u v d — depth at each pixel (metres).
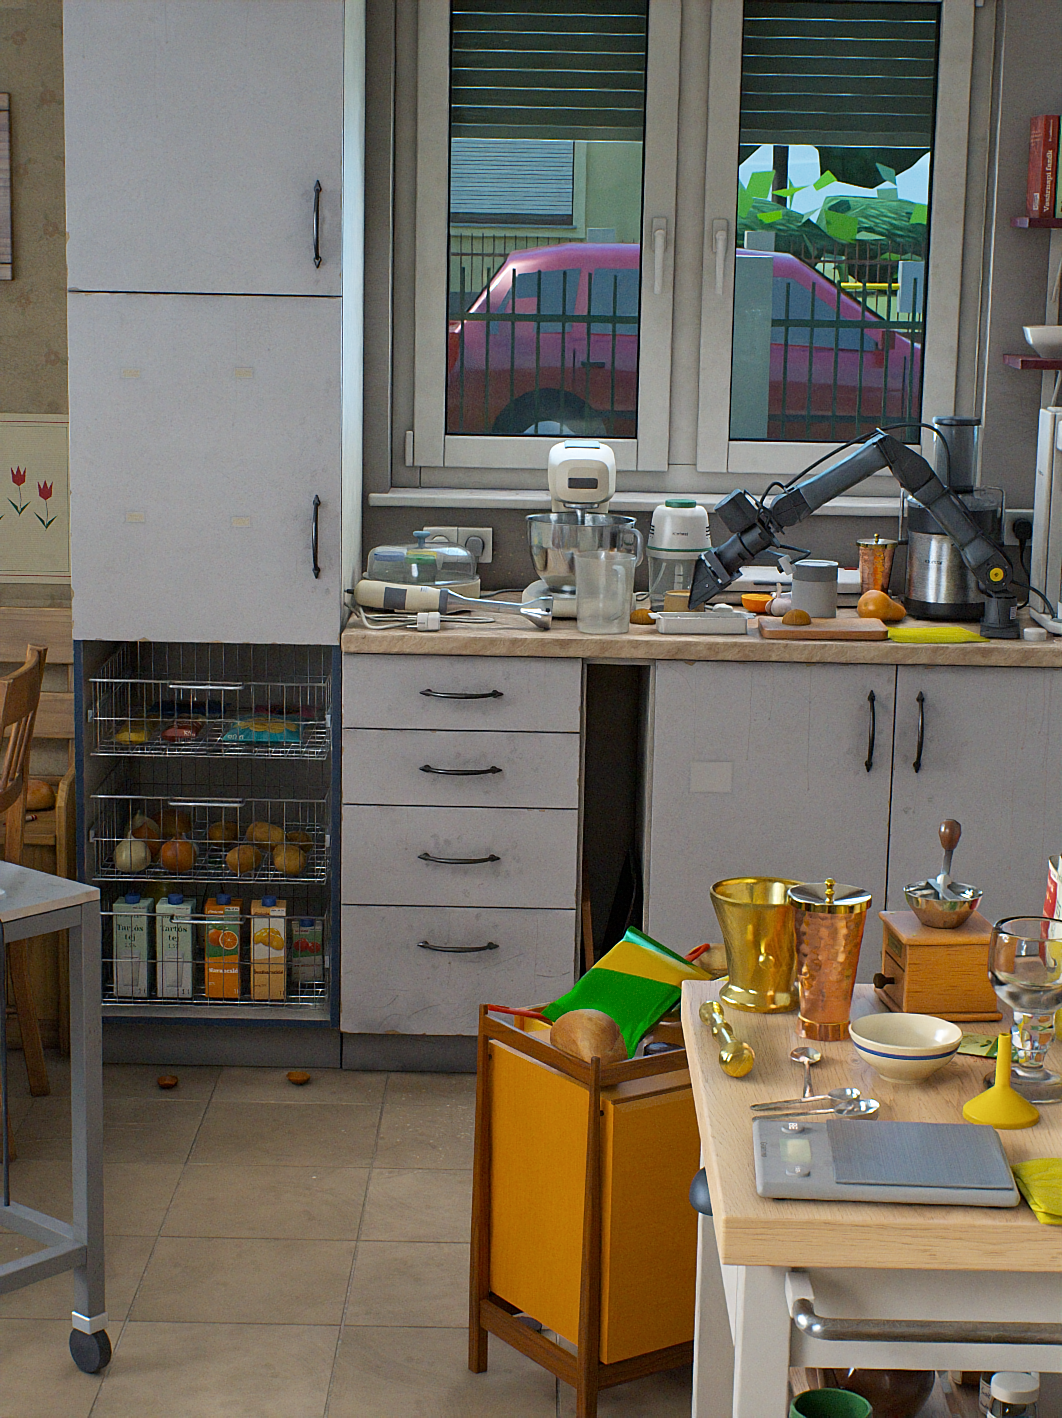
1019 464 5.413
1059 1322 2.223
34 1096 4.959
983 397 5.414
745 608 5.290
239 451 4.849
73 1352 3.809
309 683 4.956
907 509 5.206
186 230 4.772
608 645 4.885
